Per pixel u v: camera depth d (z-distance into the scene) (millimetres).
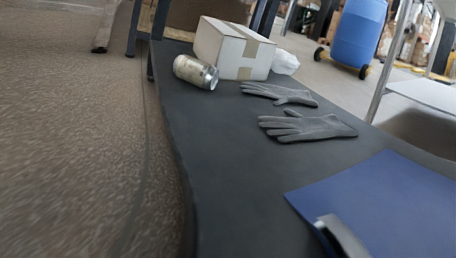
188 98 378
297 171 291
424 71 4938
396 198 257
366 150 424
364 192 267
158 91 346
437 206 244
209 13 1053
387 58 976
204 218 150
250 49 604
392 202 246
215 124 337
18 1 481
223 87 512
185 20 971
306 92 669
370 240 174
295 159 325
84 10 538
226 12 1136
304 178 278
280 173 273
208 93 444
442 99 1026
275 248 146
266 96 546
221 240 140
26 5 487
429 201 253
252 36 662
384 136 523
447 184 306
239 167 250
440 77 4420
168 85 383
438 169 371
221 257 133
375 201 246
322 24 4843
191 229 146
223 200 174
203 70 438
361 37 2226
